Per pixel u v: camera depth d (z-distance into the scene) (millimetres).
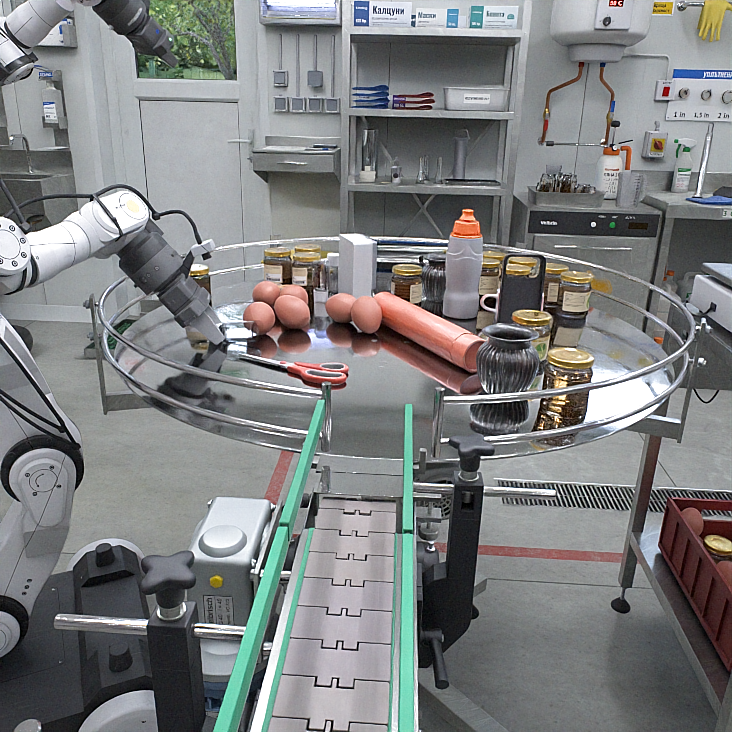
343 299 1318
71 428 1337
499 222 3725
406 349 1212
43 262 970
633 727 1484
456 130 3420
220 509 762
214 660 707
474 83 3486
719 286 1378
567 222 3099
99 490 2330
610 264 3140
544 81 3462
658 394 1046
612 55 3087
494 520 2217
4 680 1352
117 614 1501
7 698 1311
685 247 3709
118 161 3897
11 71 1442
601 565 2011
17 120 3697
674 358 940
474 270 1356
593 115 3504
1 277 906
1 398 1155
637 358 1196
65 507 1282
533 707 1527
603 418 875
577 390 828
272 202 3765
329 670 520
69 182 3731
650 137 3453
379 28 3007
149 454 2575
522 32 2975
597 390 1055
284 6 3413
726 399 3204
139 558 1755
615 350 1233
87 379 3248
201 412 870
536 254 1245
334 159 3335
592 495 2397
